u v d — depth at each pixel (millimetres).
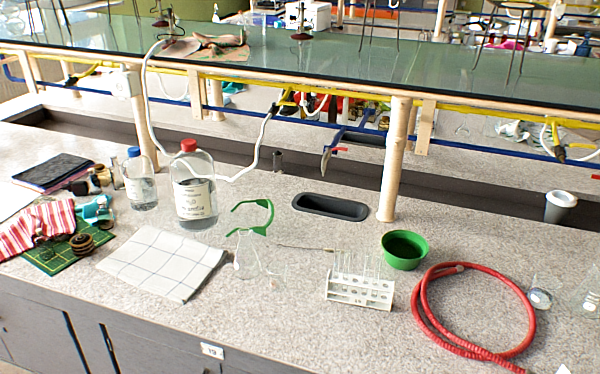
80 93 2483
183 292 1148
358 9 5176
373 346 1020
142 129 1608
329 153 1467
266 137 2009
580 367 978
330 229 1411
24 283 1191
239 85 2590
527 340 1021
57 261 1246
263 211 1492
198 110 1825
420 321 1068
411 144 1917
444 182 1806
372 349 1013
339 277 1114
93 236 1349
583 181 1714
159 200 1538
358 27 4252
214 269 1237
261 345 1016
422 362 984
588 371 970
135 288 1166
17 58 2047
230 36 1659
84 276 1201
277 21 3874
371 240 1366
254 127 2105
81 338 1293
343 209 1564
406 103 1235
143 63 1426
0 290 1315
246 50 1523
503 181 1721
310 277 1217
